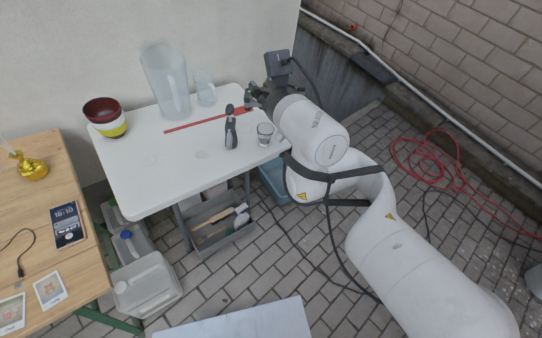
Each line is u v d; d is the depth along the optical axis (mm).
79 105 959
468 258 1681
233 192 1632
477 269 1643
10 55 749
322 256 1559
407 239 273
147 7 859
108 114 941
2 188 776
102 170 1232
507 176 1969
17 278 643
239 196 1734
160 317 1266
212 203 1610
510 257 1727
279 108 420
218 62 1171
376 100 2619
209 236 1527
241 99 1205
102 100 914
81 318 1221
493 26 1904
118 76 964
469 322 208
